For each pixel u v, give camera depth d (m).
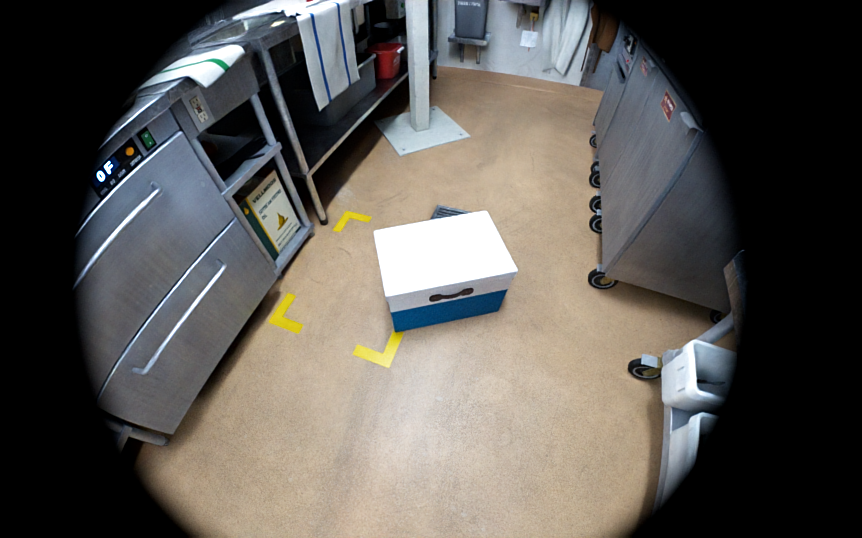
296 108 1.508
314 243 1.512
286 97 1.467
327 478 0.919
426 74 1.761
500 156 1.872
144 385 0.749
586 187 1.674
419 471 0.923
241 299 1.062
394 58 1.784
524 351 1.137
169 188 0.695
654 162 0.856
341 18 1.129
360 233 1.537
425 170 1.817
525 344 1.153
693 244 0.853
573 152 1.884
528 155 1.871
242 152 1.081
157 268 0.722
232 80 0.830
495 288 1.068
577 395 1.029
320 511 0.863
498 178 1.743
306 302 1.311
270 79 0.961
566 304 1.244
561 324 1.193
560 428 0.970
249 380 1.118
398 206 1.641
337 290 1.340
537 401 1.028
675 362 0.779
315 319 1.260
